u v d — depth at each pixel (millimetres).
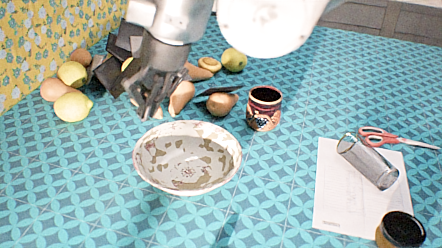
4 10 915
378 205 774
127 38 1174
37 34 1054
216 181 790
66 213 725
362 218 744
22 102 1034
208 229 712
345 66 1296
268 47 384
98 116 995
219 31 1497
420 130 1002
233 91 1053
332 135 969
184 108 1042
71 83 1034
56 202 746
